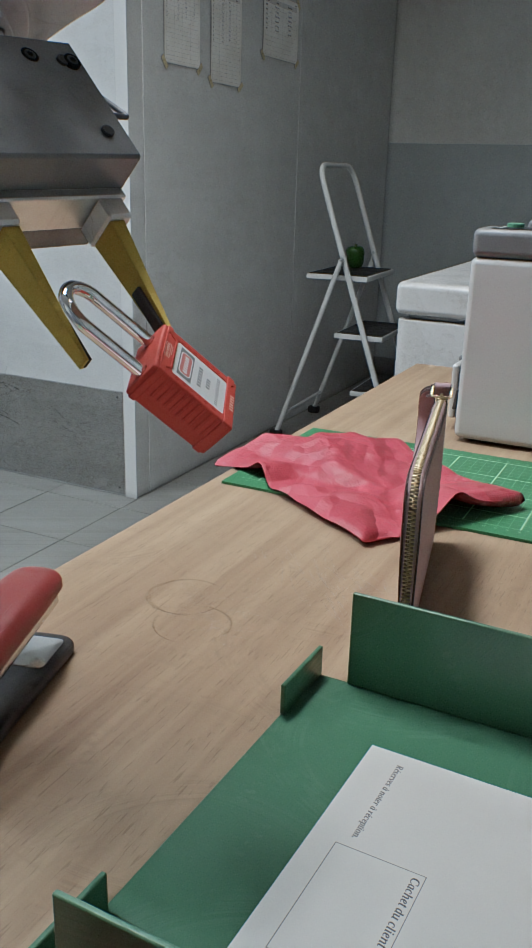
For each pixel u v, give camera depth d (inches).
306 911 13.96
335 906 14.07
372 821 15.94
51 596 20.01
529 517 30.74
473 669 18.73
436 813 16.19
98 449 116.95
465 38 166.38
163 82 106.36
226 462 35.85
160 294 113.48
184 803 16.56
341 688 20.19
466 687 18.93
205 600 24.40
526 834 15.73
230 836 15.61
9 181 14.51
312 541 28.51
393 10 168.59
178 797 16.71
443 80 170.19
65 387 116.49
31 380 118.76
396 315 187.47
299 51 136.70
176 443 123.34
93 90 16.10
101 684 20.29
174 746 18.19
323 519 30.34
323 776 17.23
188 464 127.36
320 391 158.87
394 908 14.06
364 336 135.51
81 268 110.13
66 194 15.47
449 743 18.34
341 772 17.36
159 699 19.78
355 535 28.52
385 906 14.10
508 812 16.26
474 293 37.45
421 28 169.33
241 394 138.64
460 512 31.01
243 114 124.64
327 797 16.65
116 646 21.92
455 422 42.81
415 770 17.34
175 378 14.31
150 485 119.09
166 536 28.57
